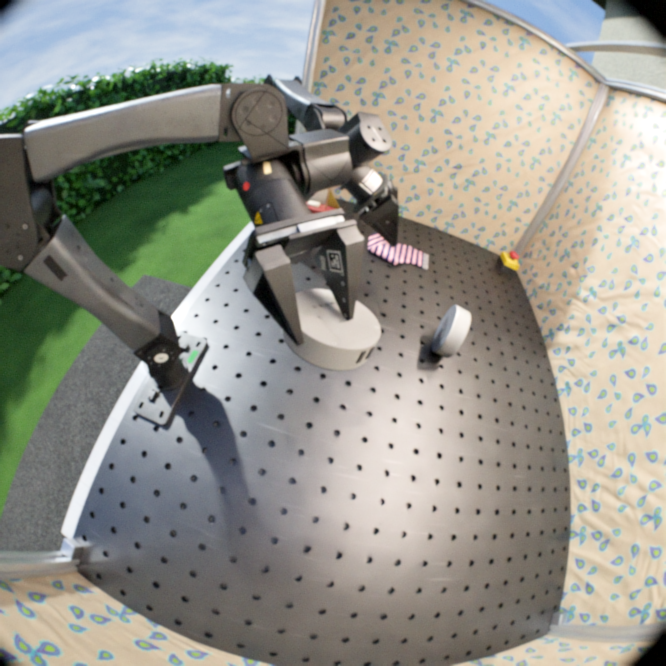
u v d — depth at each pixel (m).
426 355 0.559
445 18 0.329
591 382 0.433
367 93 0.619
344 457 0.409
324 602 0.259
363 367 0.519
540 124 0.488
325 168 0.253
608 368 0.385
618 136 0.277
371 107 0.657
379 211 0.409
